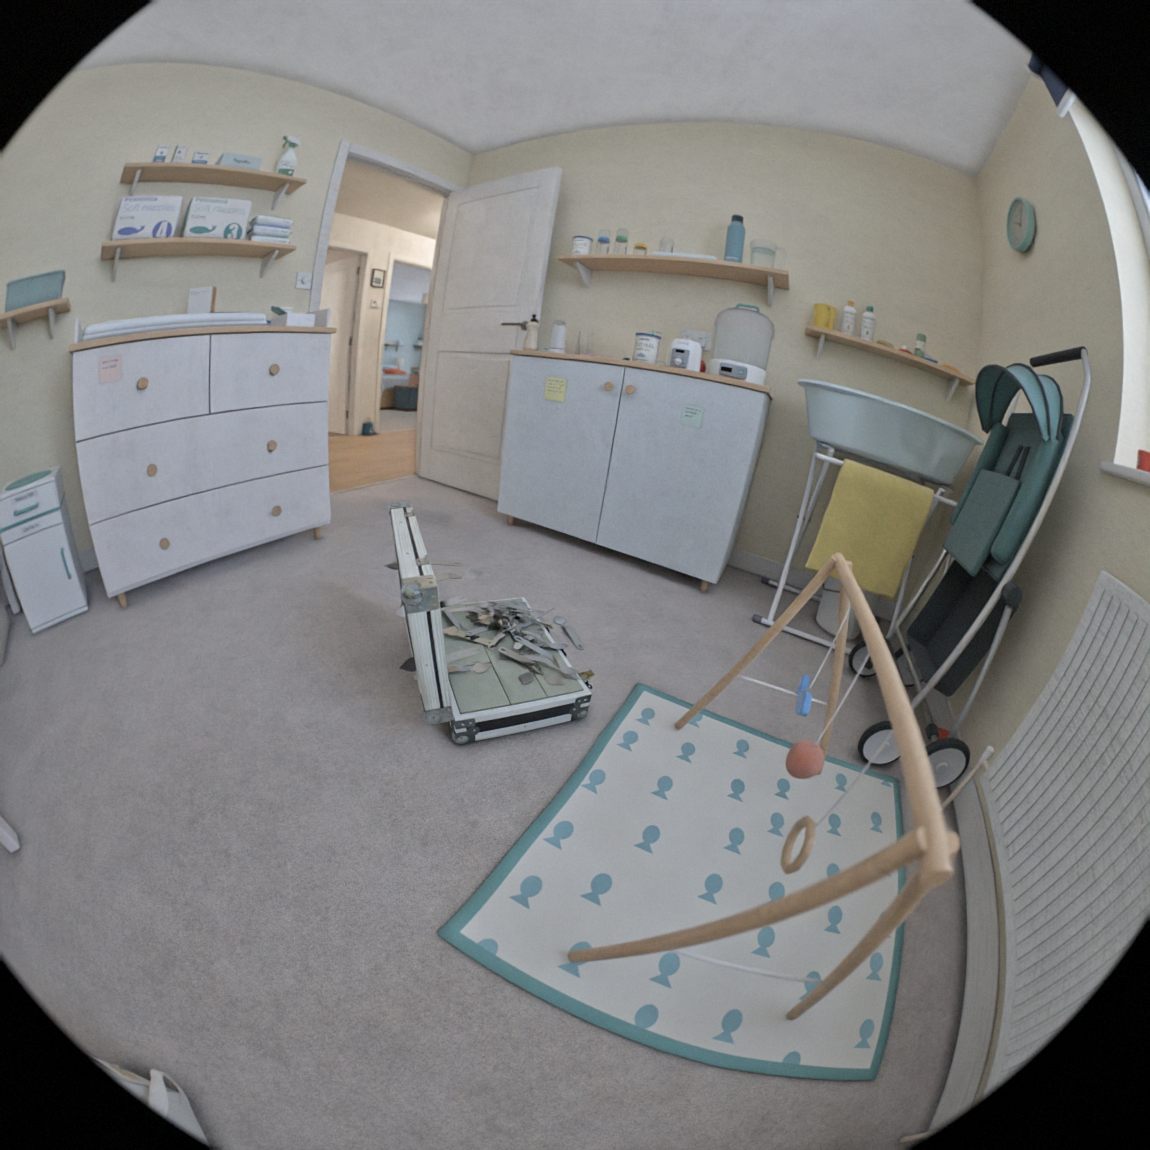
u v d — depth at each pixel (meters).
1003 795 0.427
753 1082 0.198
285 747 0.706
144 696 0.666
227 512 1.195
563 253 1.918
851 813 0.686
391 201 2.635
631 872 0.590
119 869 0.292
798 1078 0.179
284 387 1.239
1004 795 0.424
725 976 0.393
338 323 3.622
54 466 0.771
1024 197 0.385
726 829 0.677
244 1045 0.150
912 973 0.290
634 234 1.704
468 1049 0.274
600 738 0.894
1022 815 0.337
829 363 1.481
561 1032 0.317
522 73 1.045
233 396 1.077
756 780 0.796
